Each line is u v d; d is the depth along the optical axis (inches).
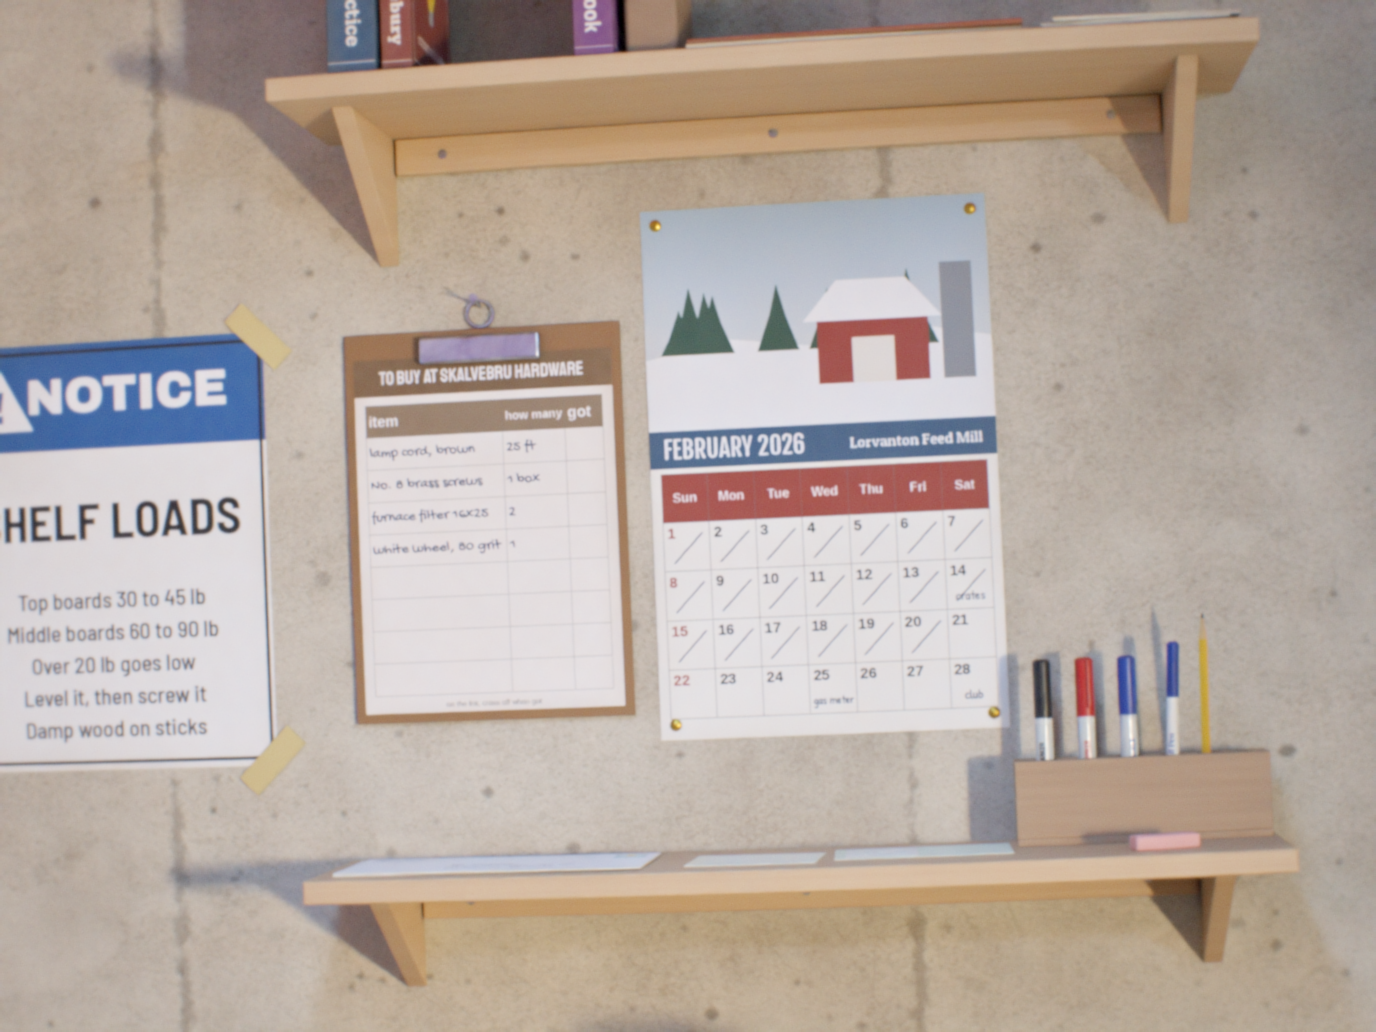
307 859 79.19
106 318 80.67
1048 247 77.53
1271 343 76.66
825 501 77.89
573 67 71.73
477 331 79.15
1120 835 74.02
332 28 72.90
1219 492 76.64
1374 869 75.63
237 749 79.54
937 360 77.70
